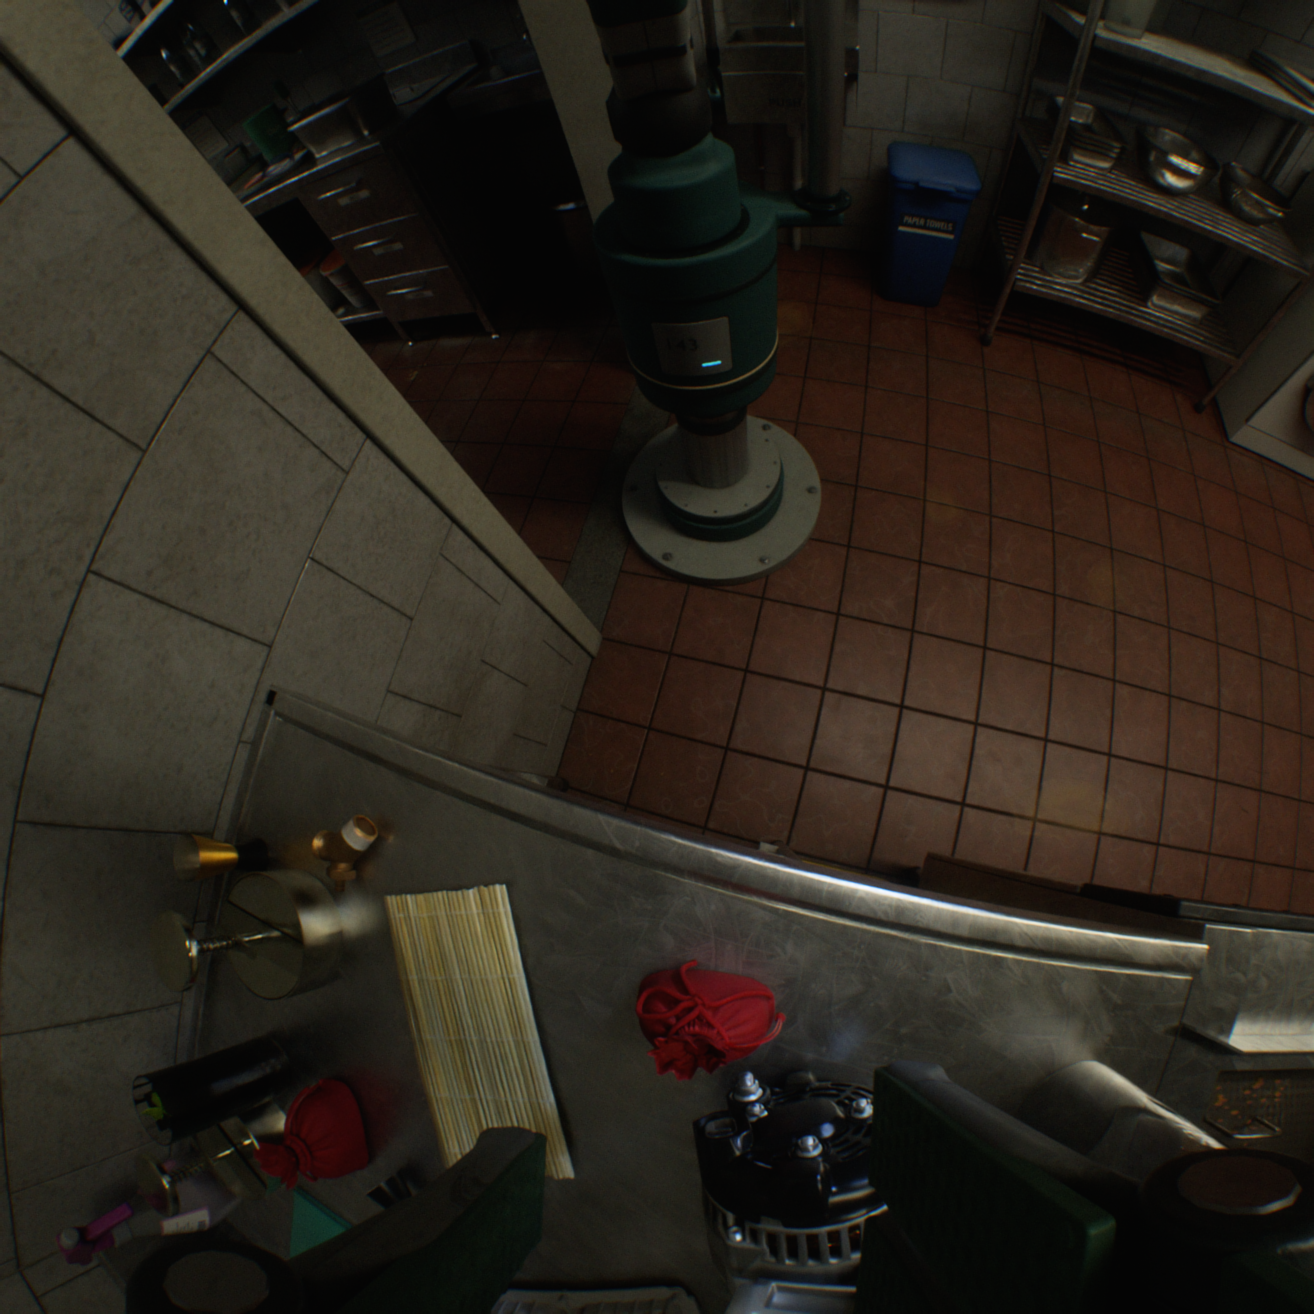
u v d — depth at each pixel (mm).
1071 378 1273
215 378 334
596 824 358
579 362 1719
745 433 1116
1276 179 518
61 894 267
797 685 1236
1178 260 923
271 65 1104
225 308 318
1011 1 564
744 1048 256
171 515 334
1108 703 1018
